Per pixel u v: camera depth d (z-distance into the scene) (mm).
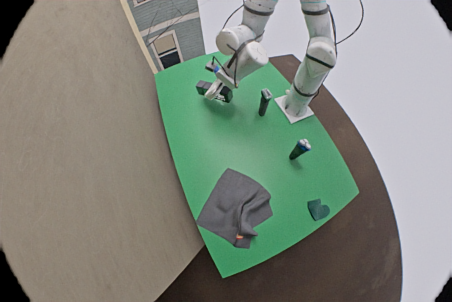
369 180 1308
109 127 330
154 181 524
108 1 304
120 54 489
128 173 364
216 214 589
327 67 416
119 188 295
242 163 672
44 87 95
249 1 323
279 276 1030
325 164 663
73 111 187
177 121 757
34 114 78
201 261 1100
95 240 153
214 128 737
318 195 611
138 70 746
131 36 697
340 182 627
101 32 300
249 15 366
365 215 1169
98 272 119
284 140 710
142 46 991
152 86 1030
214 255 532
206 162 676
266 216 586
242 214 541
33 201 60
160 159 693
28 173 61
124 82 501
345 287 883
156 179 551
